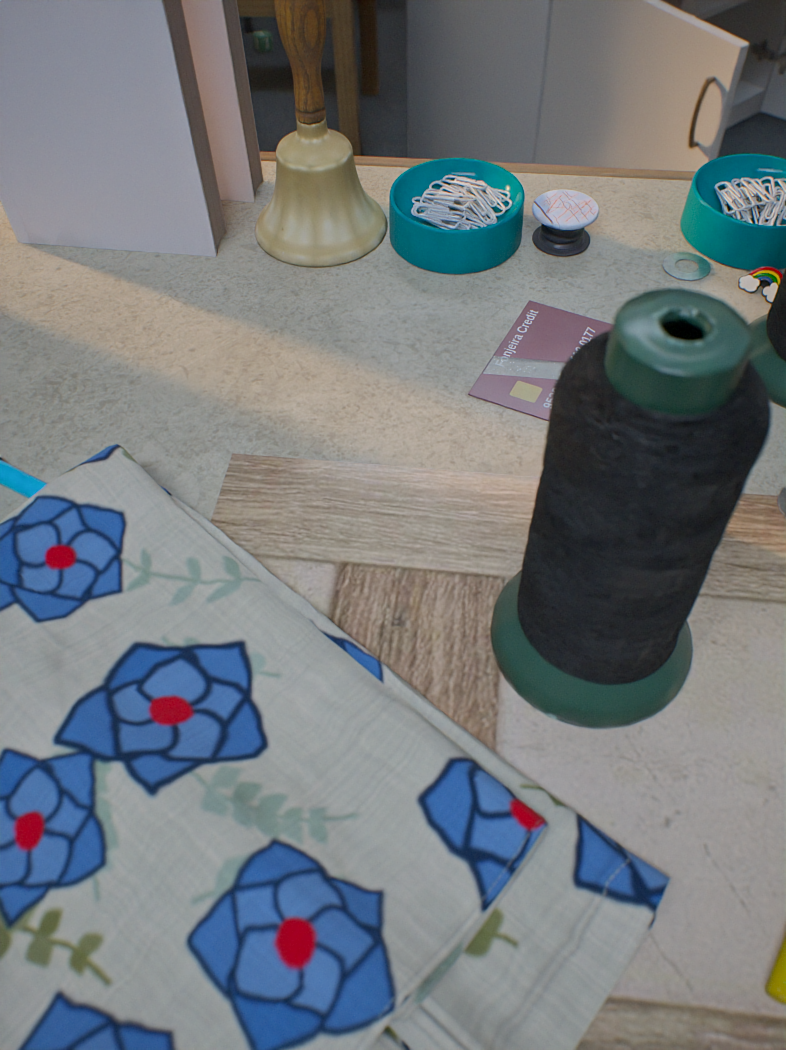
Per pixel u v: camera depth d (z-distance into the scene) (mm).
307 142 489
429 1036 261
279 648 345
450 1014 264
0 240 542
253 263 521
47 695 322
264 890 275
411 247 507
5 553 363
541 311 486
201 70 499
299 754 319
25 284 513
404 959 267
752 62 2028
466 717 336
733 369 222
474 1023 264
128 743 310
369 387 453
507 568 379
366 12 2027
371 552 386
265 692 335
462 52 1671
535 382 451
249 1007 265
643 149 1425
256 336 480
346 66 1748
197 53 492
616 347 230
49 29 432
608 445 235
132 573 369
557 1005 271
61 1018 268
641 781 319
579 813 312
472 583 375
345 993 259
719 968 281
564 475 256
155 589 366
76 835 295
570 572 281
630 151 1451
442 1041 259
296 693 334
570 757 325
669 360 222
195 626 354
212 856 283
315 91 469
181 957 274
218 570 368
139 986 272
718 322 230
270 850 286
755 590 369
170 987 271
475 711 338
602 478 242
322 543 390
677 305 235
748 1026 270
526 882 294
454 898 287
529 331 476
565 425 246
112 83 450
